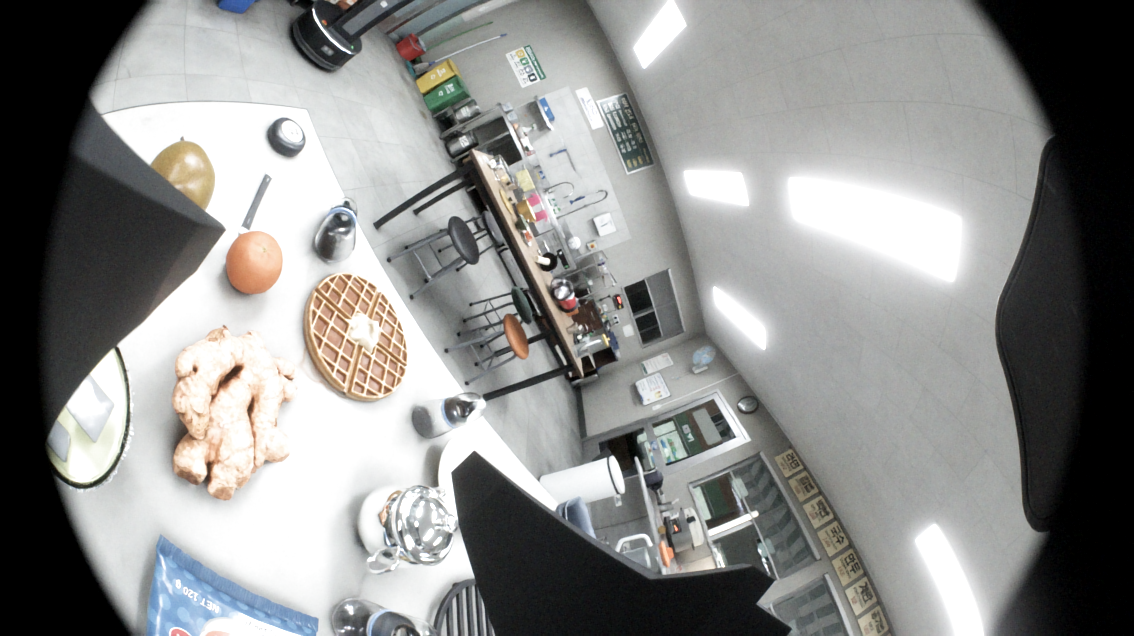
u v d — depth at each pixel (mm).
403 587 230
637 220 4435
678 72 2224
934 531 594
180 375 88
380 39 2069
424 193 1499
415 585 246
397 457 334
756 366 3570
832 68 760
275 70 748
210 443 109
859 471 1593
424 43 2881
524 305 2459
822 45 711
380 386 341
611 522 2713
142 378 68
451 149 3357
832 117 978
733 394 3986
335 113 1302
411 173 2226
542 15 2859
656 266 4792
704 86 1999
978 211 334
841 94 819
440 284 2185
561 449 3459
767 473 2788
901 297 992
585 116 3680
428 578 270
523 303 2451
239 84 539
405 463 342
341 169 1327
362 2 845
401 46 2486
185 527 63
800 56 902
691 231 4224
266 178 223
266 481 157
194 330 128
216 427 117
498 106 3055
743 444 3258
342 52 1104
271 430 167
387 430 338
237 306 180
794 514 2200
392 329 407
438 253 2315
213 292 154
